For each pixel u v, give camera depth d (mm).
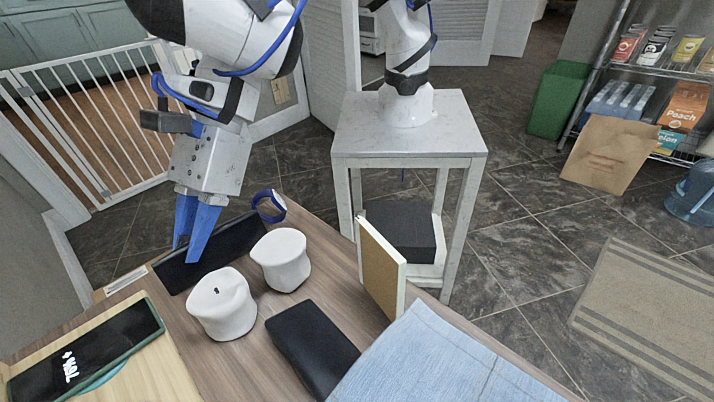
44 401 355
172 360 395
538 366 1087
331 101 2226
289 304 465
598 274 1346
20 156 1469
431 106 864
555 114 2060
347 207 901
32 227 1326
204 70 416
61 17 2938
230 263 528
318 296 472
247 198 1851
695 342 1125
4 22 2716
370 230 379
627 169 1620
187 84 375
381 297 431
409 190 1834
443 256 1187
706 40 1711
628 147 1568
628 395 1015
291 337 394
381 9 699
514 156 2041
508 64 3313
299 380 386
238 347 421
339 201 888
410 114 837
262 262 432
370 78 3221
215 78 413
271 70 381
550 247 1470
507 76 3068
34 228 1341
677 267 1355
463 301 1282
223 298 401
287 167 2076
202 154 422
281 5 357
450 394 364
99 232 1695
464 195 841
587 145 1669
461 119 875
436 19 3097
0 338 623
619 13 1538
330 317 446
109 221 1758
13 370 398
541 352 1121
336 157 790
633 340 1137
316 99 2424
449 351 400
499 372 379
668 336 1143
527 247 1476
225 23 328
